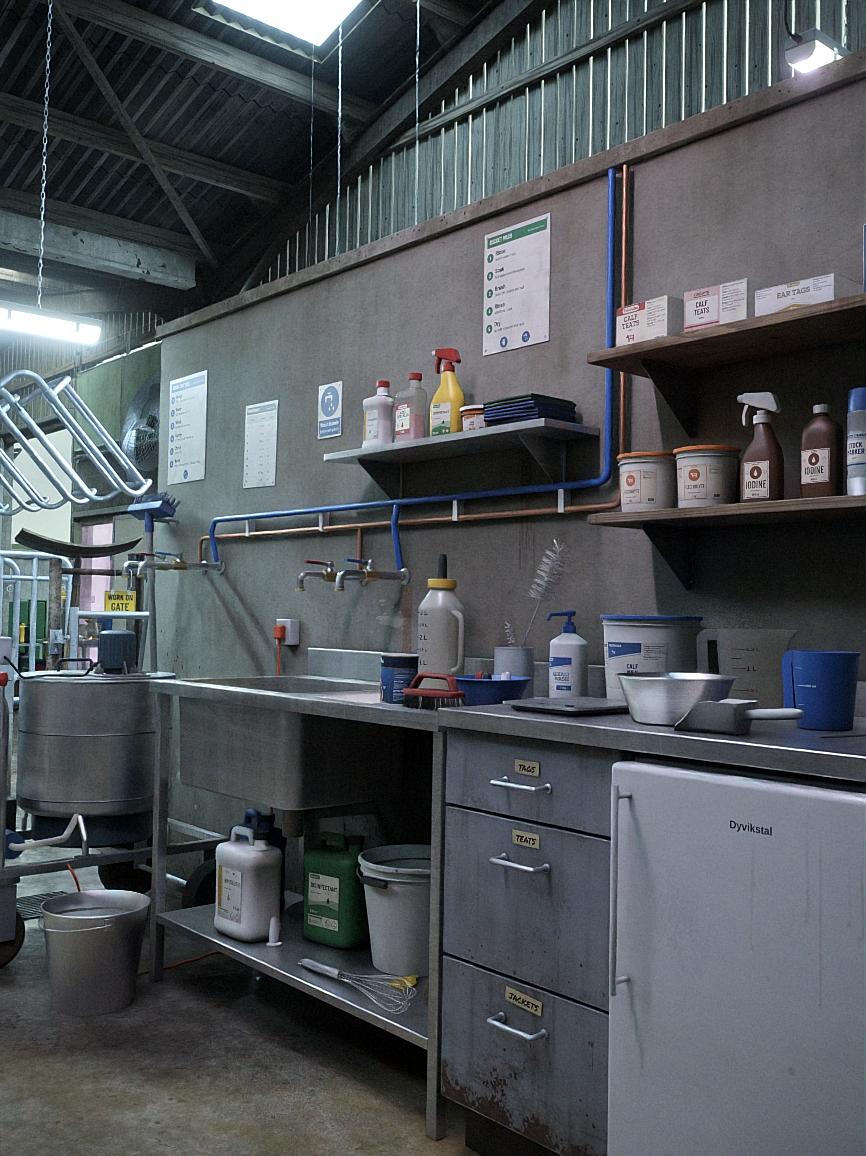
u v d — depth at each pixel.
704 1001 1.705
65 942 2.939
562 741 1.979
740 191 2.467
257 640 3.903
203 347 4.272
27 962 3.384
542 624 2.872
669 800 1.768
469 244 3.139
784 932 1.607
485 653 3.028
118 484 7.155
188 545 4.304
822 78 2.303
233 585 4.040
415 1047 2.774
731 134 2.490
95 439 13.146
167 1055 2.697
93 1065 2.631
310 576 3.305
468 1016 2.173
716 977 1.690
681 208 2.587
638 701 1.955
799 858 1.593
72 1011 2.952
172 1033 2.838
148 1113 2.386
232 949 2.904
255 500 3.947
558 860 2.009
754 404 2.267
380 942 2.731
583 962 1.957
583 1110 1.943
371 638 3.412
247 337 4.030
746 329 2.164
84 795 3.502
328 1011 3.014
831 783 1.632
